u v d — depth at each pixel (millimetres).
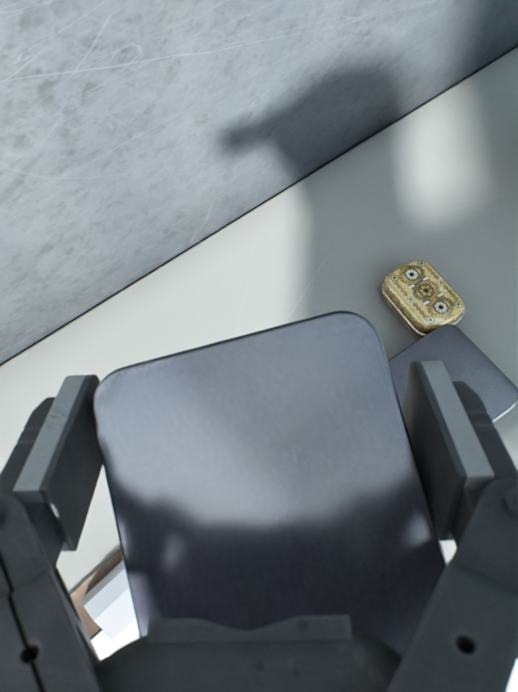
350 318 118
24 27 227
